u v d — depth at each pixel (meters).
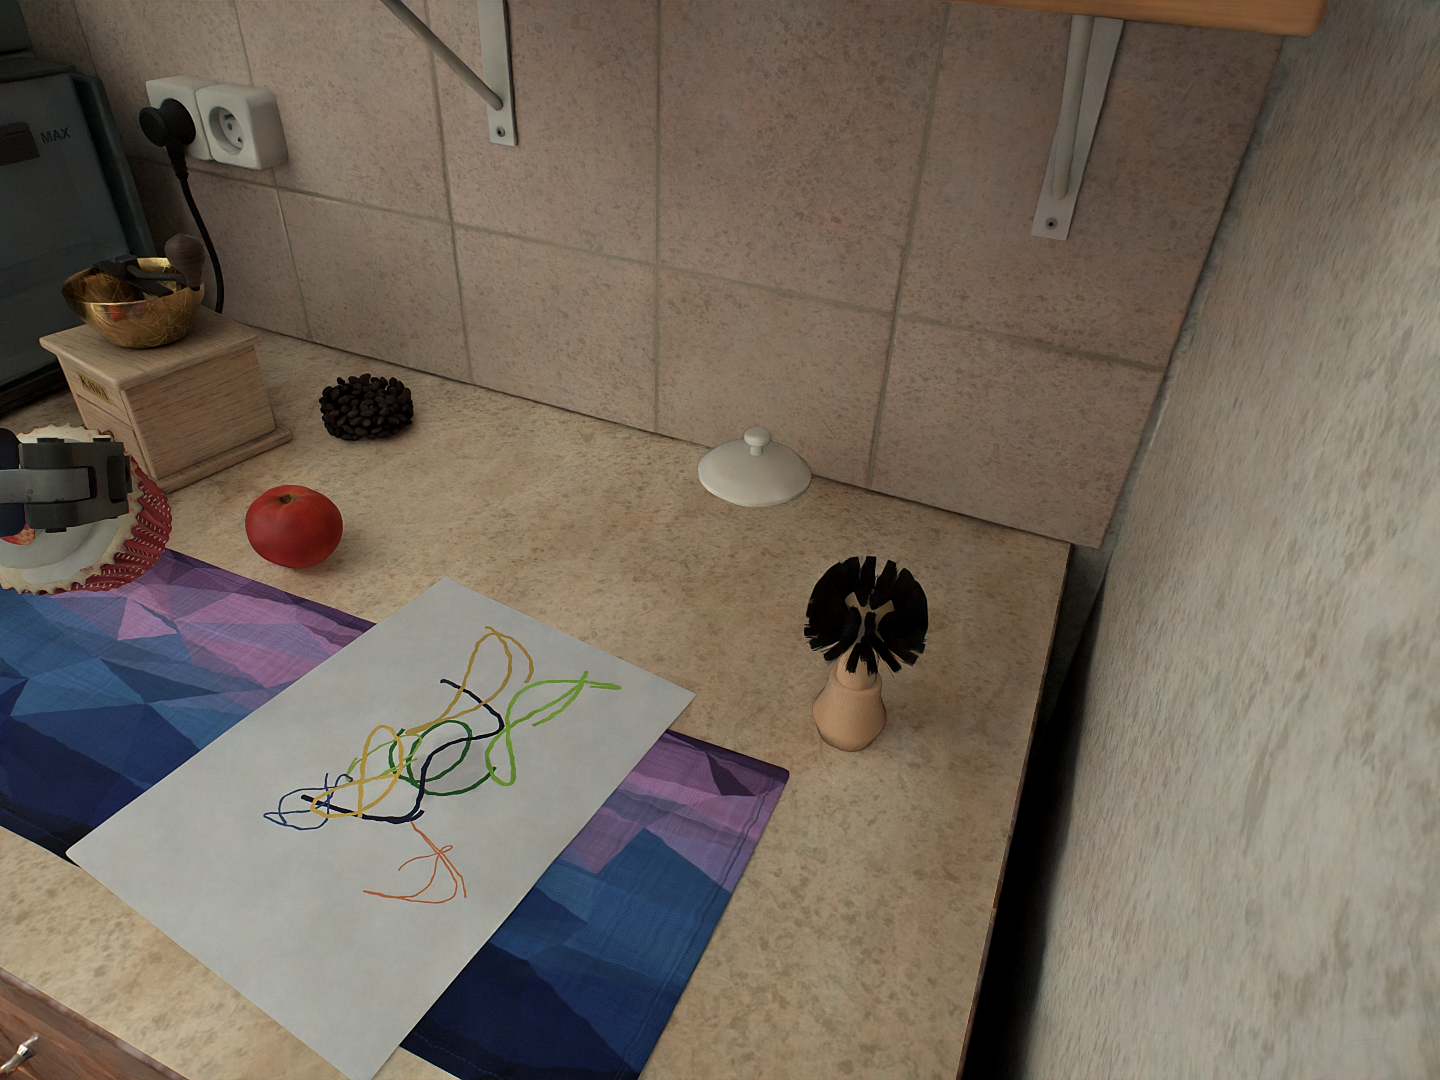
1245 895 0.221
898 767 0.561
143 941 0.452
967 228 0.655
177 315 0.723
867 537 0.751
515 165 0.775
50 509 0.261
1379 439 0.221
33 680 0.583
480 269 0.846
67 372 0.756
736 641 0.645
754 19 0.639
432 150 0.800
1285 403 0.323
